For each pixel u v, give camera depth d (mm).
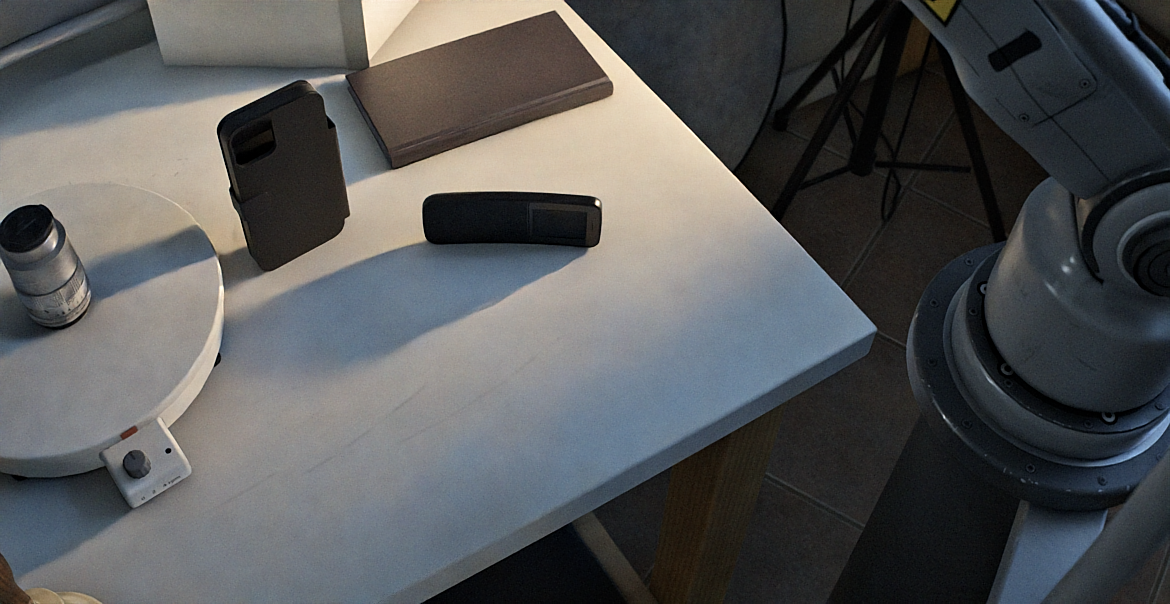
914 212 1907
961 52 447
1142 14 2278
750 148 1828
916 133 2021
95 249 833
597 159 967
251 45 997
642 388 835
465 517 767
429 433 804
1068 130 459
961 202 1927
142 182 929
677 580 1203
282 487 771
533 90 988
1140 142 458
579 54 1019
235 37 989
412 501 772
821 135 1508
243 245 894
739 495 1059
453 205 869
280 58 1009
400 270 887
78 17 972
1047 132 462
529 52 1017
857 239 1864
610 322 868
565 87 992
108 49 1027
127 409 753
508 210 877
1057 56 432
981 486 639
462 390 826
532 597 1278
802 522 1558
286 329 849
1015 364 570
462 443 800
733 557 1187
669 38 1617
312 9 965
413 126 956
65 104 981
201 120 974
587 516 1349
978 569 701
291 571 735
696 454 1018
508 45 1022
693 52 1657
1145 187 469
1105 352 526
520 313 869
